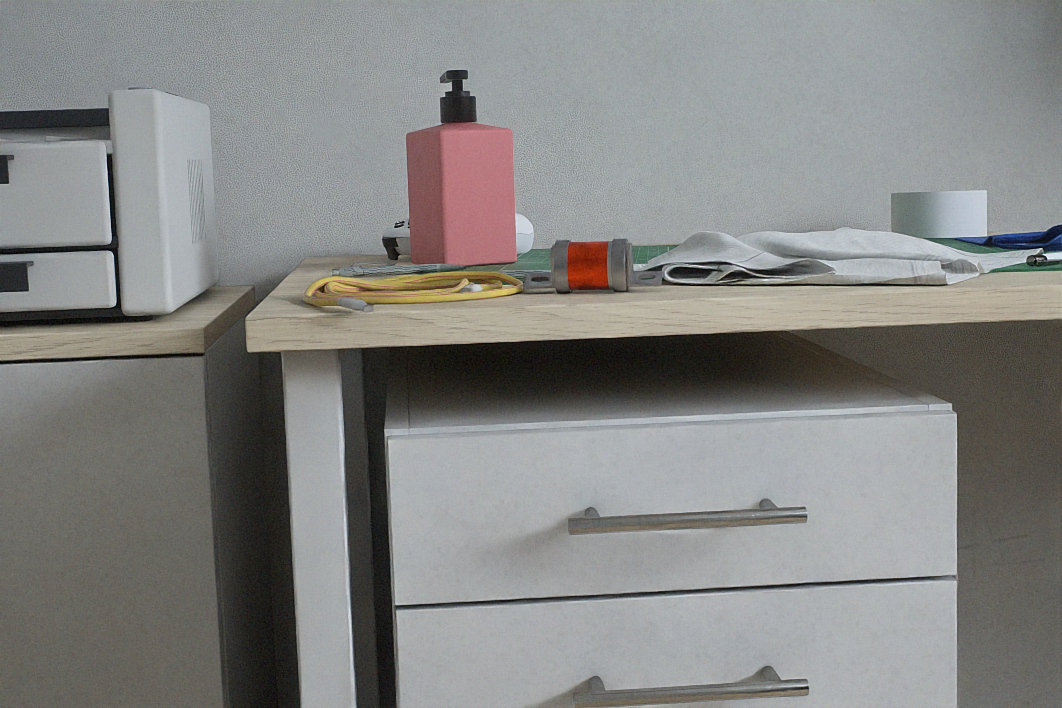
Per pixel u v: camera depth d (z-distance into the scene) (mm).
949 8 1776
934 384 1828
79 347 1296
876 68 1777
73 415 1304
